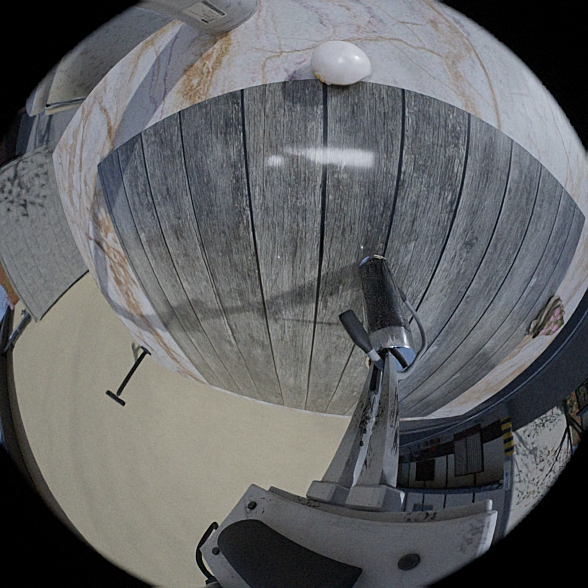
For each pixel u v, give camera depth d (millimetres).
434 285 245
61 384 716
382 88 108
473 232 175
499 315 232
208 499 478
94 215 312
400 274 252
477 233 173
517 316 214
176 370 903
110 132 166
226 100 147
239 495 524
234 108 154
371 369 131
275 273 305
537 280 153
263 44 88
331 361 434
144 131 173
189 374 858
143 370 1047
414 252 225
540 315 178
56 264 1564
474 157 117
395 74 90
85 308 1557
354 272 270
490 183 125
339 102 133
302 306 338
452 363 352
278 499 57
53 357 889
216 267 326
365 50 77
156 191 246
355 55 71
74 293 1842
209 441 746
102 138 172
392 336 138
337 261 266
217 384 805
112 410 747
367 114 135
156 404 868
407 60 69
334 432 798
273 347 448
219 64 109
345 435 89
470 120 88
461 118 93
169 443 691
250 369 571
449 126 108
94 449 466
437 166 146
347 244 245
